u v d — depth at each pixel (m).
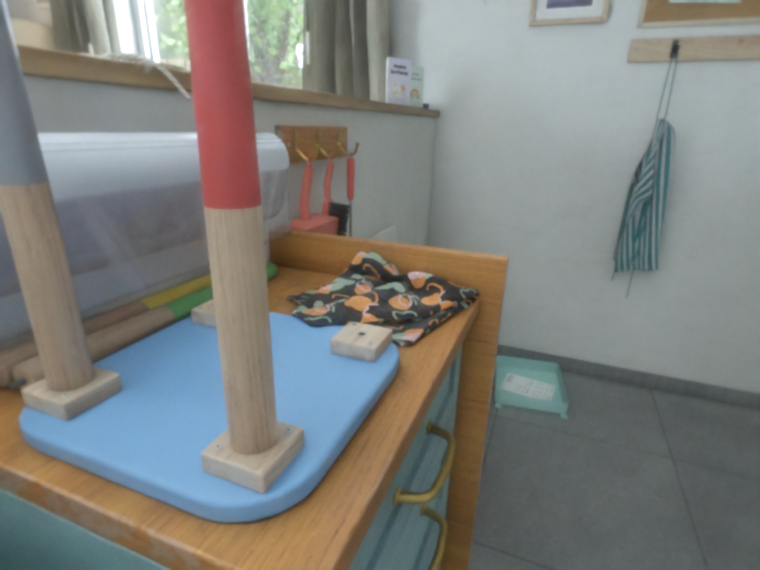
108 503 0.317
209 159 0.245
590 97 1.714
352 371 0.457
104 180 0.452
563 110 1.761
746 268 1.699
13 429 0.390
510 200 1.942
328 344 0.512
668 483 1.430
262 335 0.290
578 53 1.684
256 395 0.299
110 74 0.547
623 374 1.983
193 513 0.306
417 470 0.574
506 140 1.873
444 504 0.854
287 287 0.745
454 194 2.025
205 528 0.300
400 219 1.703
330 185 1.053
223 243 0.261
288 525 0.304
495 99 1.840
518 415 1.751
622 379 1.991
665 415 1.774
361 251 0.795
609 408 1.810
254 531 0.299
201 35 0.225
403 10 1.865
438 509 0.793
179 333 0.530
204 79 0.232
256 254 0.271
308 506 0.319
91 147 0.447
